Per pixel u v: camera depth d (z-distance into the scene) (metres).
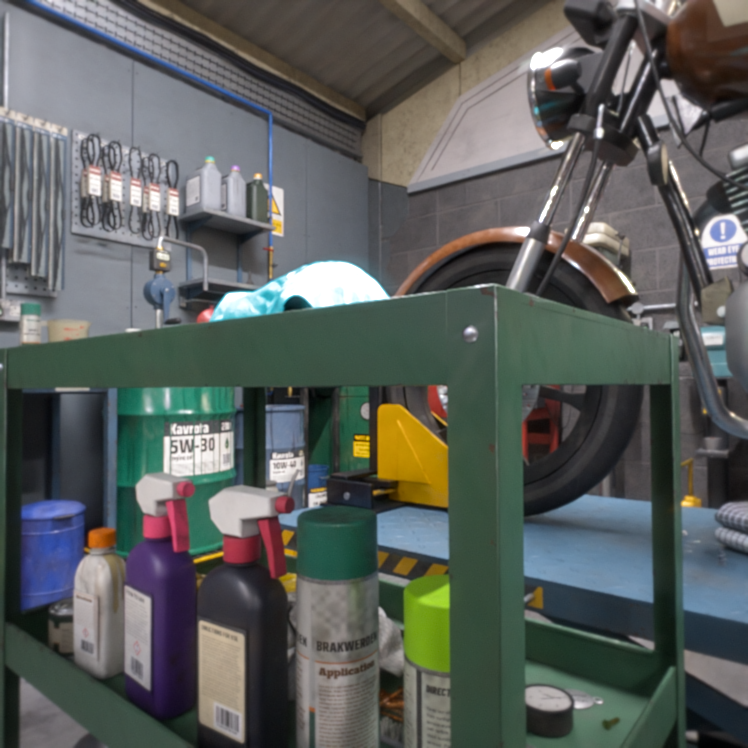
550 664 0.698
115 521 2.228
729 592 0.770
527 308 0.328
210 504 0.543
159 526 0.609
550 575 0.845
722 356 2.611
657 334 0.557
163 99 3.053
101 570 0.672
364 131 4.395
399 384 0.334
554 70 0.986
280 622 0.516
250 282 3.344
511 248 1.198
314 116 3.978
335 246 4.070
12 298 2.477
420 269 1.321
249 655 0.497
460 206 3.857
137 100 2.939
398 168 4.183
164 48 3.126
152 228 2.917
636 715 0.590
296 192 3.788
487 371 0.296
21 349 0.692
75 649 0.686
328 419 3.519
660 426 0.627
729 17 0.864
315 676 0.424
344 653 0.421
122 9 2.913
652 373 0.540
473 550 0.300
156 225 2.991
